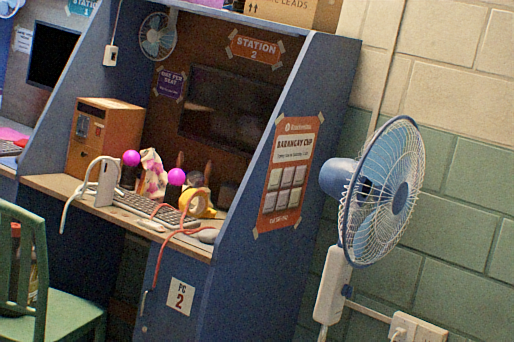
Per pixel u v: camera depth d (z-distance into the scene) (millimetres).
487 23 2399
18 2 3253
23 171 2674
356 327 2685
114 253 3192
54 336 2253
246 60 2844
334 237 2714
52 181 2687
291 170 2448
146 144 3118
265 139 2277
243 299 2428
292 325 2771
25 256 2089
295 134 2406
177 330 2365
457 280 2486
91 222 3026
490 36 2394
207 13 2579
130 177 2758
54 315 2387
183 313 2349
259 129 2722
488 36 2397
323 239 2738
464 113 2449
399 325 2549
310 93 2414
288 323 2740
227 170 2912
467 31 2432
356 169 1869
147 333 2430
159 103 3073
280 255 2549
